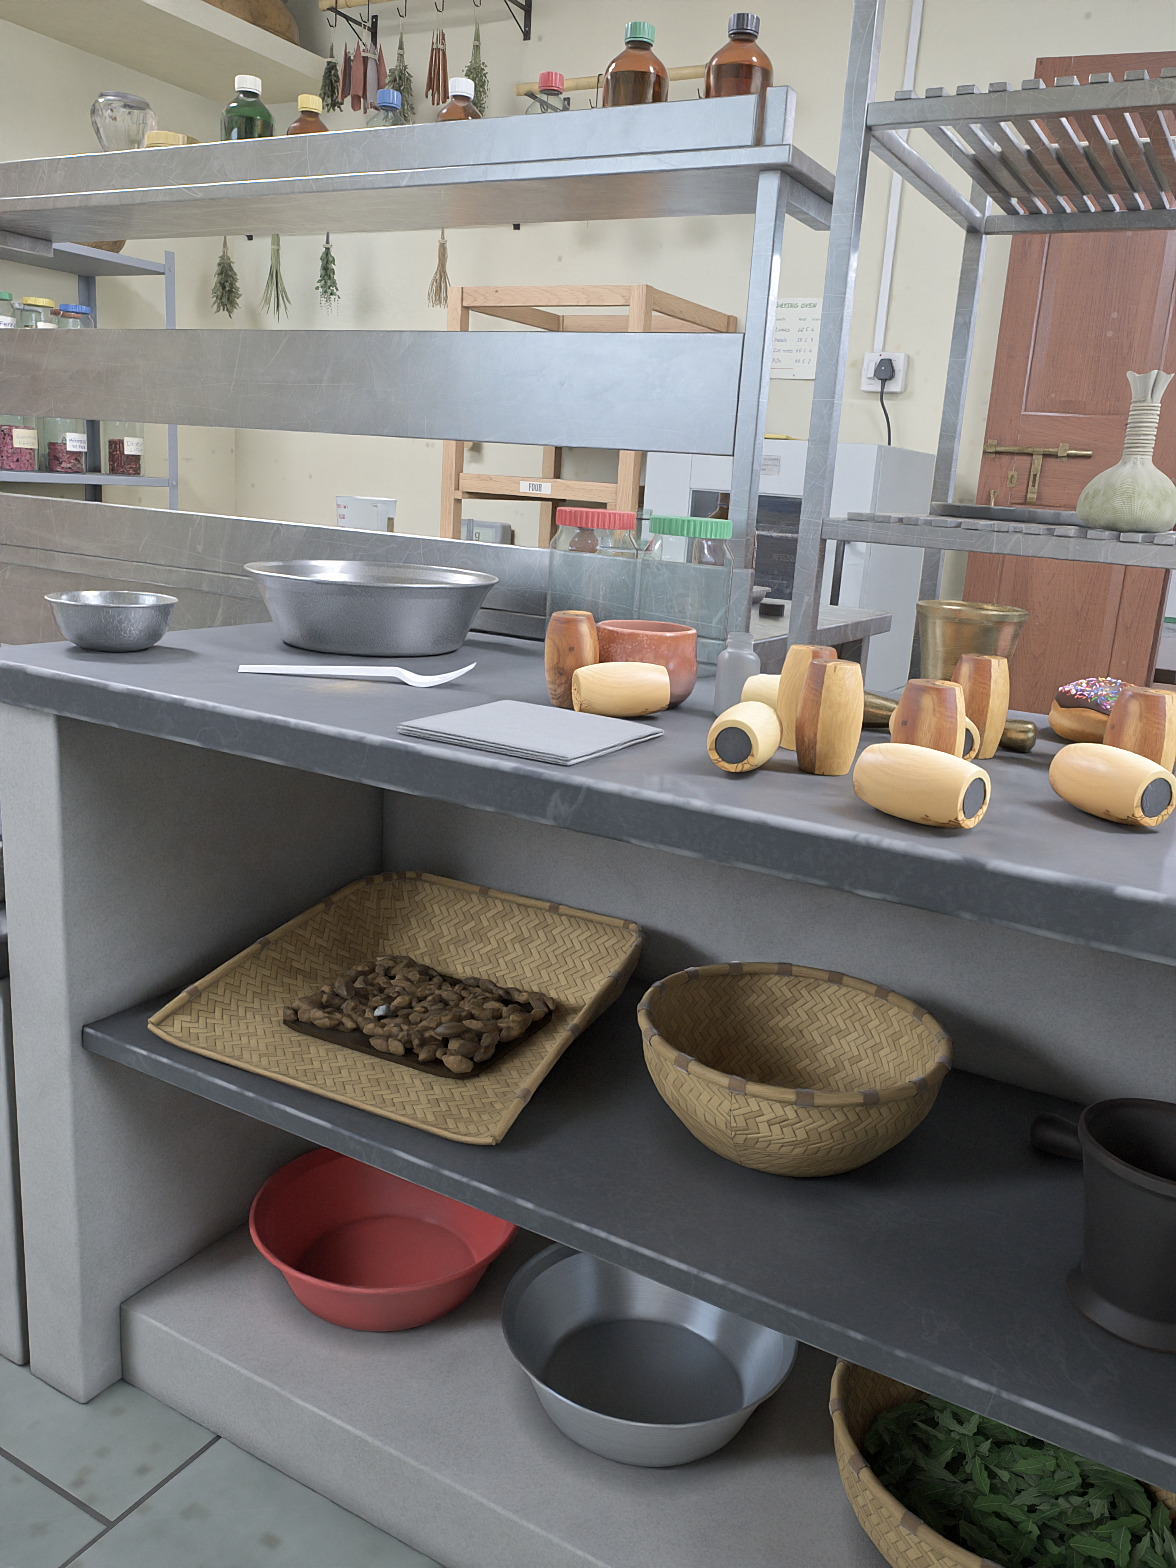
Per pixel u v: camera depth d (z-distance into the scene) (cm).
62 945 121.3
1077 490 317.2
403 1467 117.8
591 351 142.7
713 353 135.5
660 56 359.0
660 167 132.5
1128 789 78.1
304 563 144.2
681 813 80.0
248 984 131.9
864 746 100.3
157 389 177.5
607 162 135.3
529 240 390.4
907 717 81.3
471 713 98.6
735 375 134.7
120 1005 128.7
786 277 352.5
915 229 333.0
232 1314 135.4
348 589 123.0
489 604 153.3
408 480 430.1
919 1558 98.0
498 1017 128.6
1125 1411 81.2
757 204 129.9
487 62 386.5
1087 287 307.3
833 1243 97.2
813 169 131.0
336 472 445.0
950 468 172.8
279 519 462.3
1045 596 325.4
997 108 115.5
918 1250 97.1
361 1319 132.2
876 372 337.8
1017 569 326.6
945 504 149.7
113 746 122.1
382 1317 132.0
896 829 75.9
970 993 126.8
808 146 342.9
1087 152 136.3
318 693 106.8
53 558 191.8
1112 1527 107.0
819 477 129.9
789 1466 119.7
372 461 436.2
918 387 340.0
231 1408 129.4
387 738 91.6
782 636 147.7
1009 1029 125.5
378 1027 123.8
